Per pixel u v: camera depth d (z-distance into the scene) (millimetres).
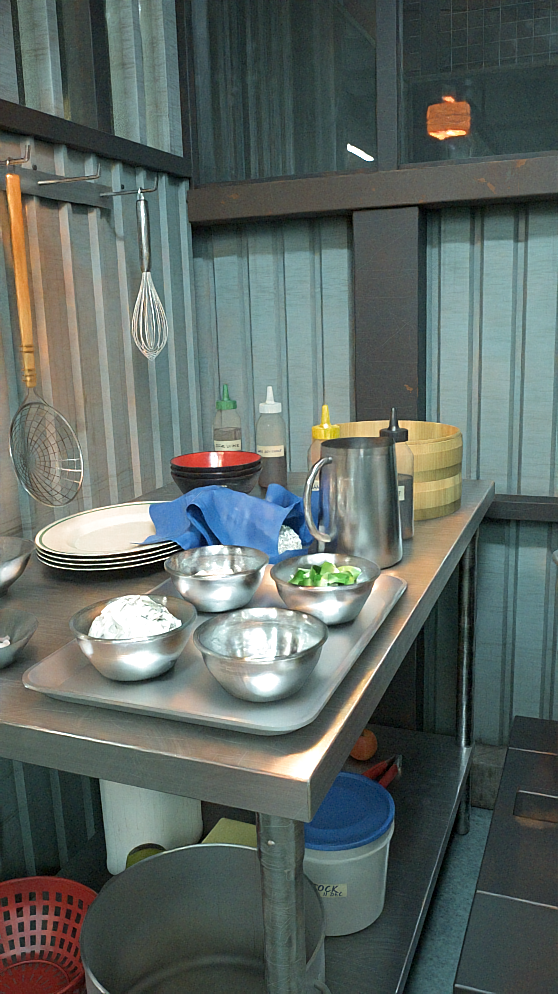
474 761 1884
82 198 1453
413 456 1351
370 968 1174
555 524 1794
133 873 1111
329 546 1136
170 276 1771
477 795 1896
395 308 1718
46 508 1432
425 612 1041
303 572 964
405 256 1687
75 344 1473
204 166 1998
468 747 1756
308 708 744
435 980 1417
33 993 1147
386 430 1248
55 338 1430
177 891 1159
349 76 3040
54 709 760
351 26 3033
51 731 722
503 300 1720
